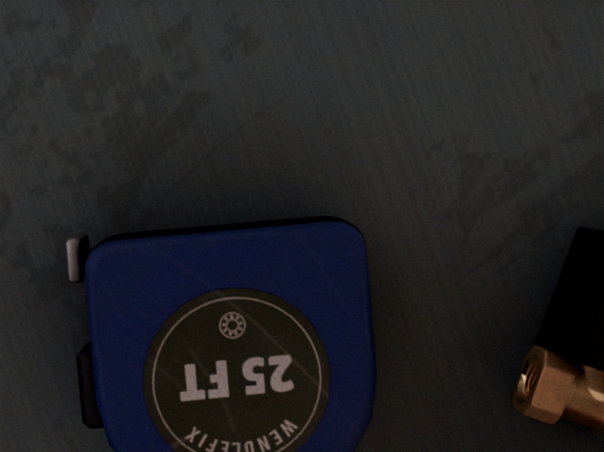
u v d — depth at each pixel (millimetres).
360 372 297
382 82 334
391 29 334
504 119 338
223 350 294
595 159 340
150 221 331
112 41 328
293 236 294
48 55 327
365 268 298
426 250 338
